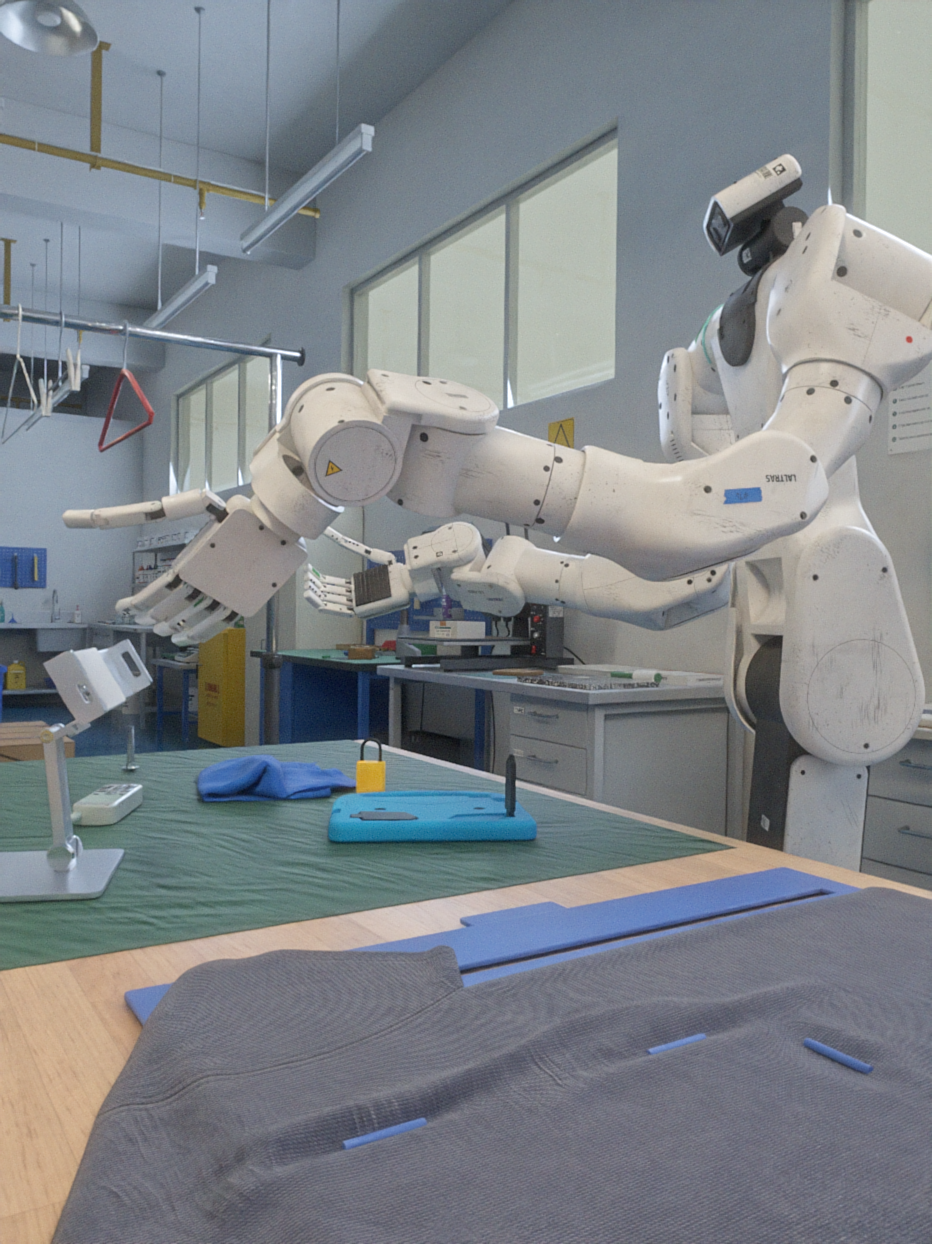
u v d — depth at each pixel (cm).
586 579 138.2
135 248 846.2
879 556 108.6
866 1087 48.5
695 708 349.4
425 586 148.6
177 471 1014.6
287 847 100.2
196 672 760.5
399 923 76.8
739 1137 43.9
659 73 405.2
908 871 235.8
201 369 924.7
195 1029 54.1
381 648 541.0
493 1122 44.9
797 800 113.6
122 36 528.1
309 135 638.6
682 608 141.2
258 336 797.5
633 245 418.5
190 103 599.0
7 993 61.8
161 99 564.1
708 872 92.9
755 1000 58.0
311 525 80.7
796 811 113.6
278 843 101.8
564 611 458.1
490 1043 53.1
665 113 402.2
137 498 1101.7
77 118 614.6
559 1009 57.8
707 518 81.0
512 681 360.1
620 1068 49.6
